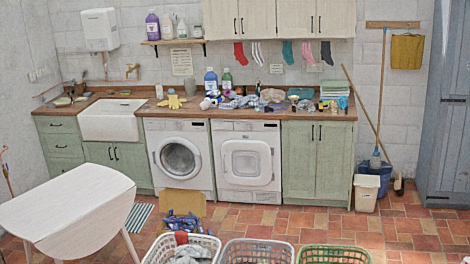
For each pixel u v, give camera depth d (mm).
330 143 3412
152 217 3773
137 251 3341
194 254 2388
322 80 3633
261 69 3879
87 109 3952
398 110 3754
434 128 3302
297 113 3379
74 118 3875
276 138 3519
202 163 3788
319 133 3391
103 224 2749
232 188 3828
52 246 2460
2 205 2738
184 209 3636
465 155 3274
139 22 3961
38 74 3986
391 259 3023
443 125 3210
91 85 4361
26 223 2525
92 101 4066
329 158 3470
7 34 3576
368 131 3906
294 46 3719
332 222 3507
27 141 3912
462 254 2979
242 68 3916
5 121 3610
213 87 3819
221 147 3634
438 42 3188
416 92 3646
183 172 3899
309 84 3835
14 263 3268
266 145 3526
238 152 3613
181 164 3902
